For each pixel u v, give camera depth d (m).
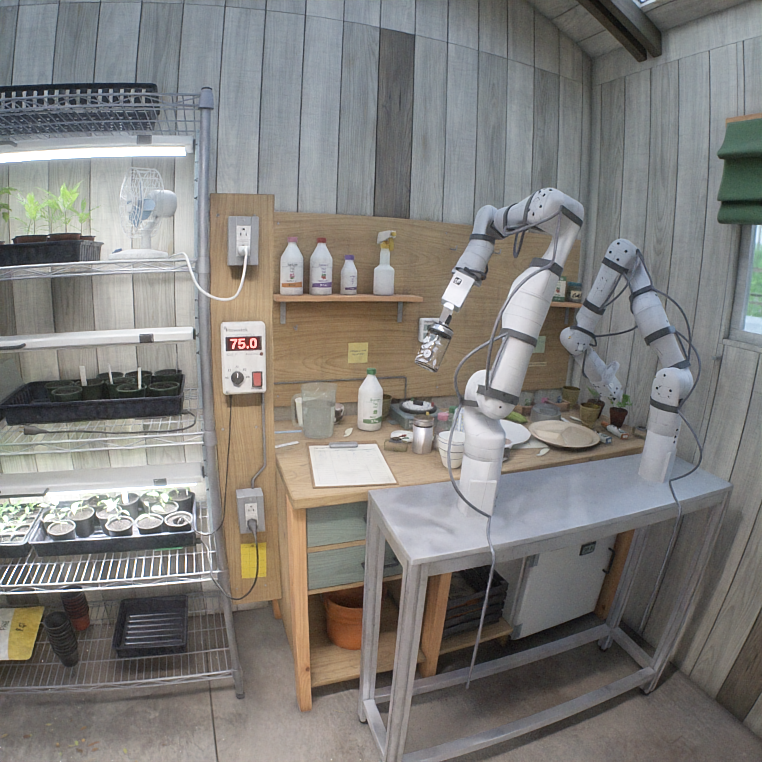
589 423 1.712
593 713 1.378
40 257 1.065
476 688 1.536
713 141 1.308
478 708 1.446
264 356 1.178
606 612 1.845
